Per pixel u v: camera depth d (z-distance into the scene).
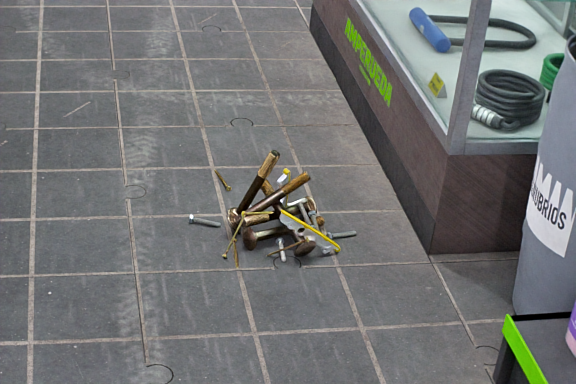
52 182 1.892
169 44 2.469
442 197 1.732
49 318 1.558
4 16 2.542
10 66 2.298
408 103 1.882
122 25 2.546
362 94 2.168
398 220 1.882
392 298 1.678
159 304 1.612
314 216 1.818
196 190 1.911
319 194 1.936
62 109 2.140
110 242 1.745
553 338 1.425
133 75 2.306
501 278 1.751
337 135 2.143
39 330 1.531
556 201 1.485
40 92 2.201
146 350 1.518
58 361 1.476
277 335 1.573
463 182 1.724
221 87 2.290
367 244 1.806
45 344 1.506
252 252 1.756
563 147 1.449
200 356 1.515
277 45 2.517
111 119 2.120
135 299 1.618
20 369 1.454
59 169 1.934
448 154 1.693
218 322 1.587
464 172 1.713
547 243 1.524
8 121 2.077
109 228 1.780
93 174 1.928
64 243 1.730
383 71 2.026
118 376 1.462
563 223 1.485
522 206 1.774
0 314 1.554
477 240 1.795
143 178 1.931
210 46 2.478
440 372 1.529
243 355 1.526
